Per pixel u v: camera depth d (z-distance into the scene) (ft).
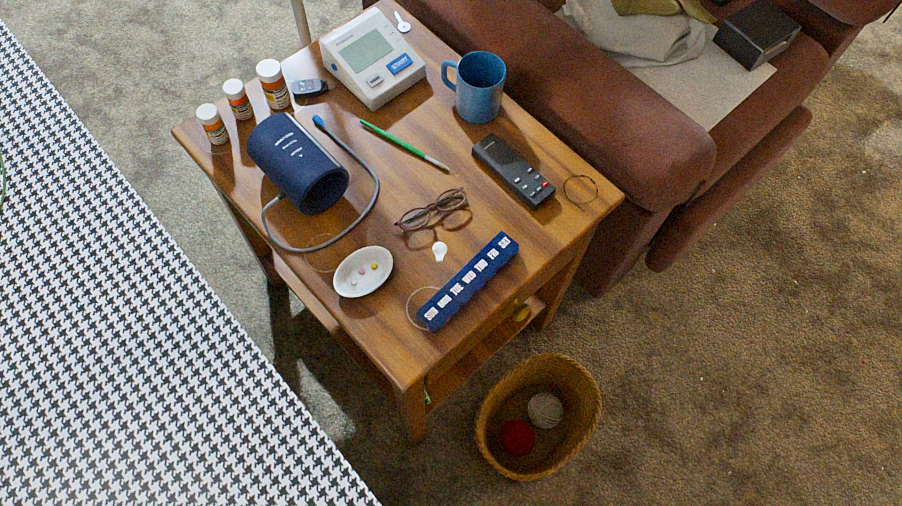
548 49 3.756
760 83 4.304
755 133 4.258
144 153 5.875
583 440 4.336
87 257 2.613
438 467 4.728
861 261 5.567
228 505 2.214
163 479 2.246
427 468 4.724
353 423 4.855
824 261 5.558
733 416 4.948
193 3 6.718
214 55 6.410
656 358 5.136
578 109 3.643
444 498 4.635
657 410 4.954
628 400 4.981
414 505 4.610
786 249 5.599
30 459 2.265
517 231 3.312
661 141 3.488
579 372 4.609
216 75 6.298
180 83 6.246
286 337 5.140
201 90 6.211
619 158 3.575
